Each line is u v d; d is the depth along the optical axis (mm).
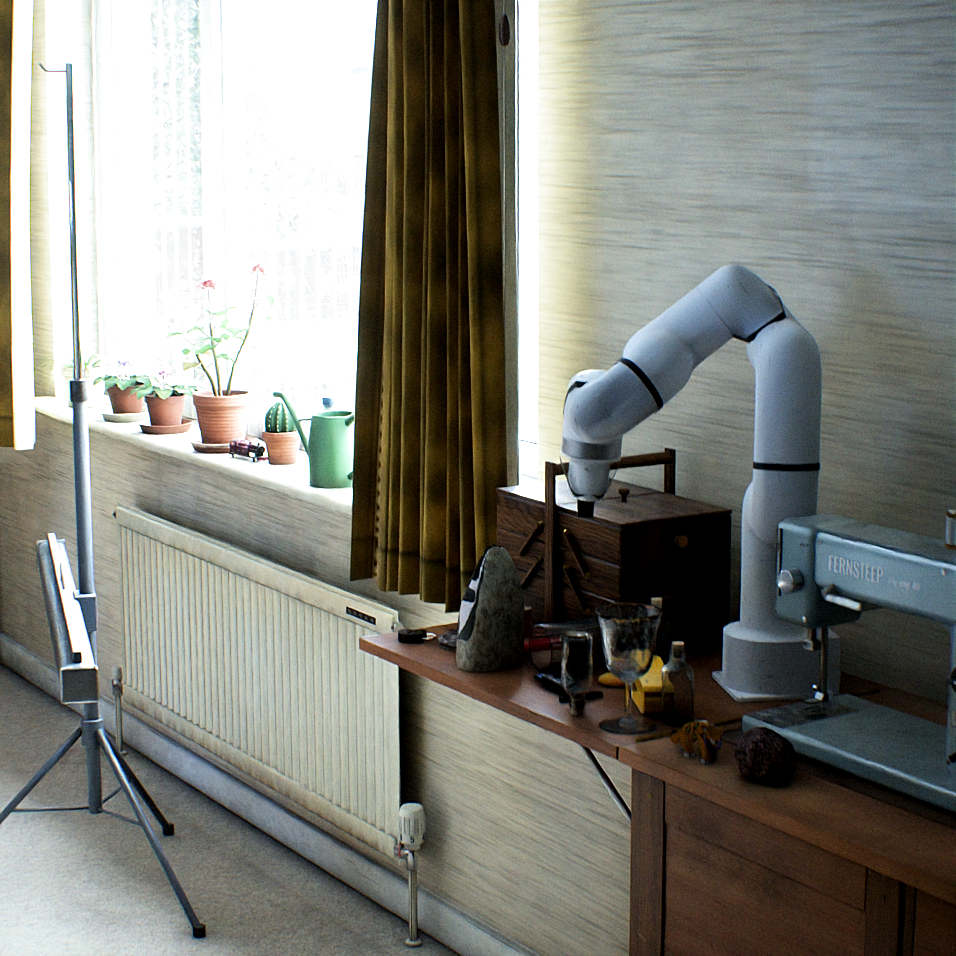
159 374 4593
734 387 2933
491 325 3140
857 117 2668
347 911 3921
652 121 3034
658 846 2410
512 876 3556
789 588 2416
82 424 3864
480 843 3636
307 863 4176
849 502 2752
